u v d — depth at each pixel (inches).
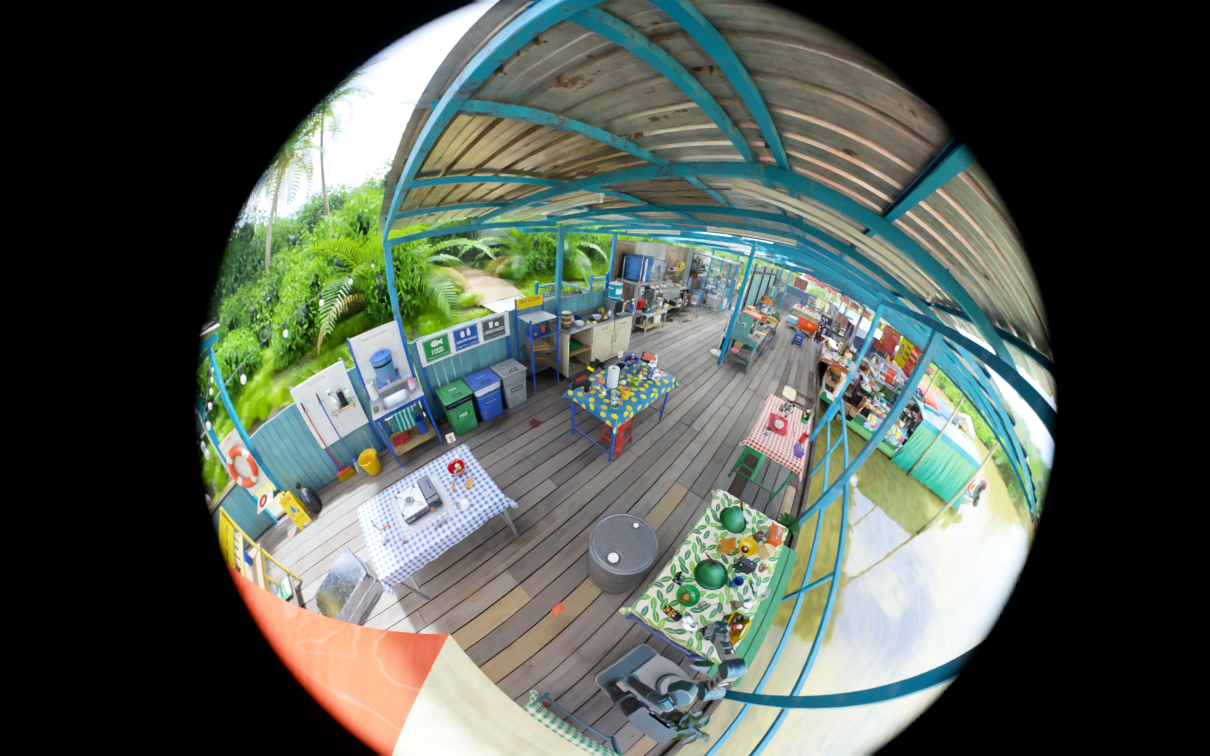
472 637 50.92
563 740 5.22
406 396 94.55
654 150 36.48
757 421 113.15
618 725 34.82
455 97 7.65
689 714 31.99
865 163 13.14
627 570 57.27
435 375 112.61
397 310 80.28
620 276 243.92
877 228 22.32
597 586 72.91
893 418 54.26
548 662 50.83
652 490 111.67
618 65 10.35
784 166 26.39
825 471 101.73
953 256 12.08
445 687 5.60
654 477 117.54
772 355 264.98
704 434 145.50
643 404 115.64
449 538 54.95
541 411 143.06
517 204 70.62
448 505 61.22
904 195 11.66
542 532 88.73
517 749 3.65
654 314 245.42
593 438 132.46
